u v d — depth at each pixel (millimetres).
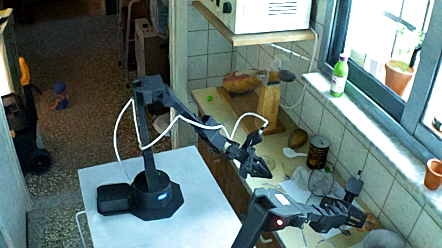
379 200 1297
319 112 1591
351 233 1258
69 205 2482
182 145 2539
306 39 1481
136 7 3725
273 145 1646
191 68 2271
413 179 1005
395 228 1227
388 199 1249
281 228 783
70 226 2335
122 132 3175
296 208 816
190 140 2556
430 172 941
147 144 1214
